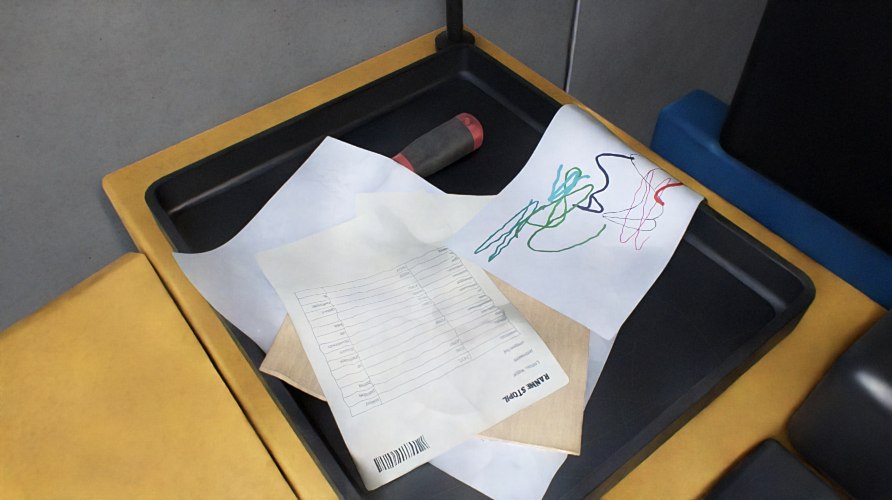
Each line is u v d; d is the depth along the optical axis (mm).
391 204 552
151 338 500
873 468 371
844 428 374
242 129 649
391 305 487
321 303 476
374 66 711
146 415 463
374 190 556
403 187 559
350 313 475
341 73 704
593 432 431
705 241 525
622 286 503
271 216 544
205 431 450
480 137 589
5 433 471
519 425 430
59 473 447
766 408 447
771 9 912
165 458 443
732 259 511
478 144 594
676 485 415
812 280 515
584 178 563
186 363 483
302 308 469
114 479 439
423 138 576
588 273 509
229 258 513
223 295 470
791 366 467
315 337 457
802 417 402
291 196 556
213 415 456
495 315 480
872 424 356
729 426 440
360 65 713
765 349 452
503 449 424
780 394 454
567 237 538
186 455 442
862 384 353
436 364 457
